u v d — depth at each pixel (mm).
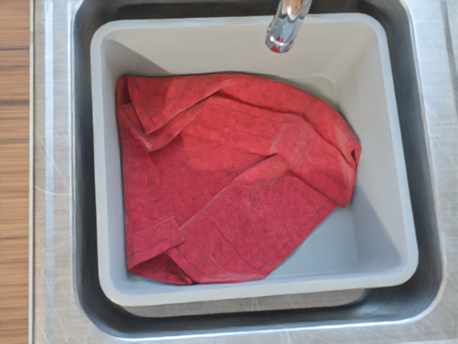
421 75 696
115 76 788
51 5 674
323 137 829
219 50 768
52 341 599
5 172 633
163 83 809
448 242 656
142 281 775
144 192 784
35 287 607
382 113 721
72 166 640
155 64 789
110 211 676
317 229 809
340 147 820
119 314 762
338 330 626
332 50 794
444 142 681
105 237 647
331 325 634
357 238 806
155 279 773
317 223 807
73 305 608
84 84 726
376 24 730
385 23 760
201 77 813
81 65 713
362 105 775
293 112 824
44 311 603
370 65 747
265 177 798
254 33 735
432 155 676
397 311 688
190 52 766
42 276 610
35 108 647
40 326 599
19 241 619
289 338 620
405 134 728
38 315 601
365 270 760
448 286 646
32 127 644
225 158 815
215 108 817
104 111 685
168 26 706
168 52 761
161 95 800
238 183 792
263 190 804
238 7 759
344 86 829
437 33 709
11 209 625
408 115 720
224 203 783
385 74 717
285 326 648
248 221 790
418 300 675
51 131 644
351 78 805
